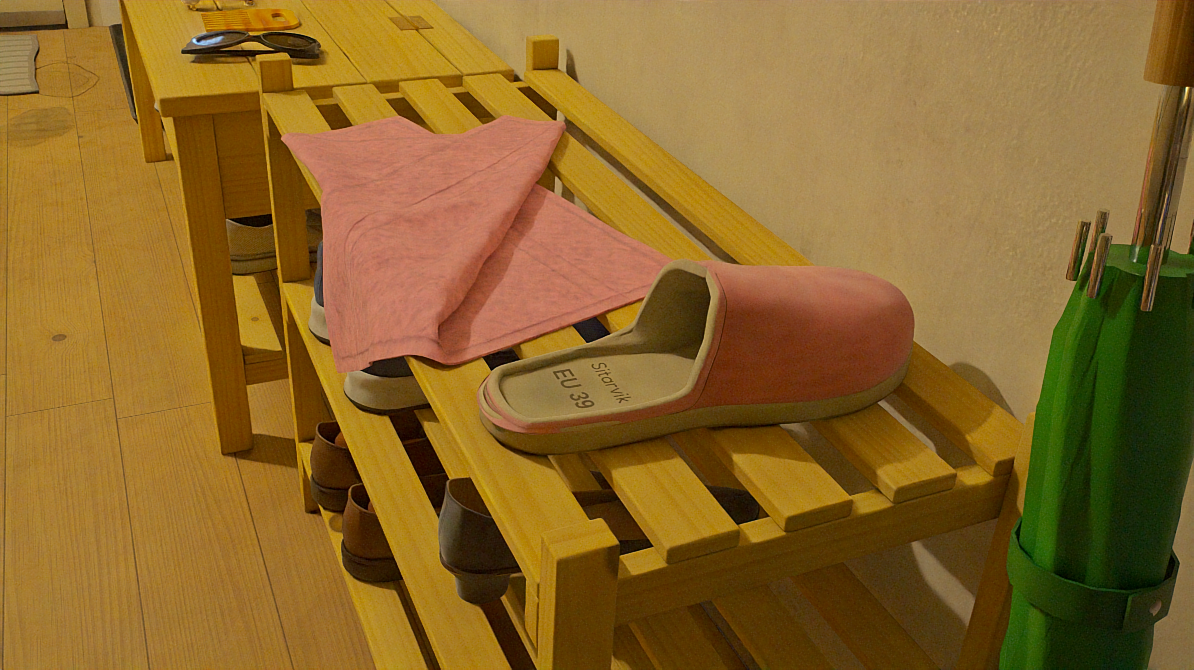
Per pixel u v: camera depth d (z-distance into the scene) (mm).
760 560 557
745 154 883
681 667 730
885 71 711
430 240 789
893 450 604
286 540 1267
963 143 658
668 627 760
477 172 899
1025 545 430
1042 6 588
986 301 662
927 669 738
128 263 1827
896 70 702
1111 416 383
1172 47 350
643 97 1030
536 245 798
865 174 747
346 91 1075
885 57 709
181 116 1185
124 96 2516
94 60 2727
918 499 586
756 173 872
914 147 698
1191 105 359
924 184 695
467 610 765
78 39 2868
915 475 585
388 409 960
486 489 560
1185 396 378
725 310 589
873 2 711
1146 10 532
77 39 2867
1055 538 409
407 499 865
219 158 1229
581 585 485
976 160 650
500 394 596
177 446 1409
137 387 1519
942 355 706
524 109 1053
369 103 1048
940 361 687
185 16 1419
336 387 995
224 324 1315
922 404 648
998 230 643
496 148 951
